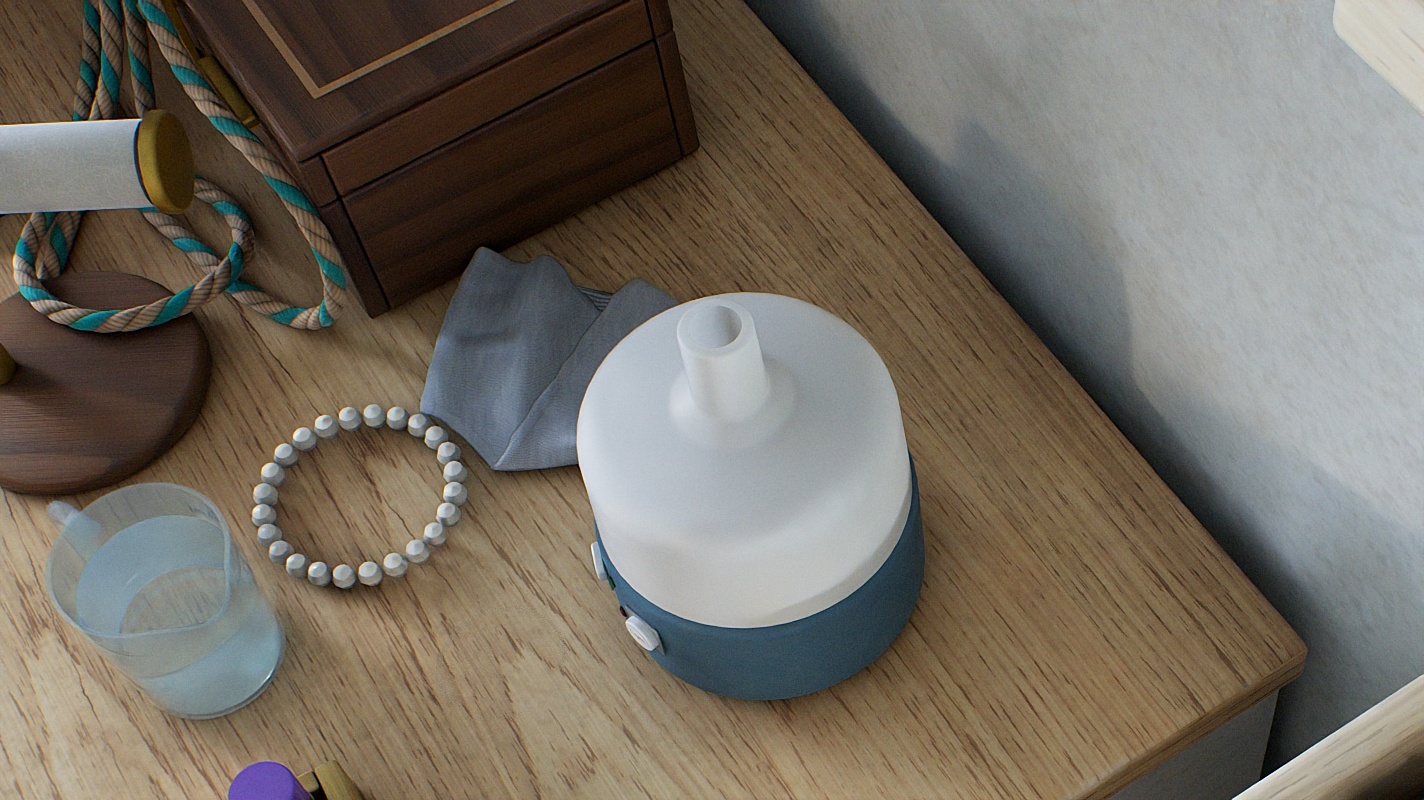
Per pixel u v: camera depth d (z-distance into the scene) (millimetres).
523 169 849
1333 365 691
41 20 956
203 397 843
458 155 821
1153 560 804
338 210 804
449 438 837
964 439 833
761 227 888
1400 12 264
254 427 841
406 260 847
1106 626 790
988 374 849
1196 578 800
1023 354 853
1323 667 838
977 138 855
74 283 860
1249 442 783
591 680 782
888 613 753
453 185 831
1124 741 766
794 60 937
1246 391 761
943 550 808
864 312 865
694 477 680
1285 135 637
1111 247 797
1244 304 724
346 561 809
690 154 909
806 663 743
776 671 743
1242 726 845
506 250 884
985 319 863
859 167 904
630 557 702
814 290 871
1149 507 816
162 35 807
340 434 839
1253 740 868
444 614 797
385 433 839
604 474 686
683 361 666
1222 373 771
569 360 845
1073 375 905
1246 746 869
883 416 697
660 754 767
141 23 902
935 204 941
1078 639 788
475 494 824
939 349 855
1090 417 838
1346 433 709
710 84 929
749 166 905
